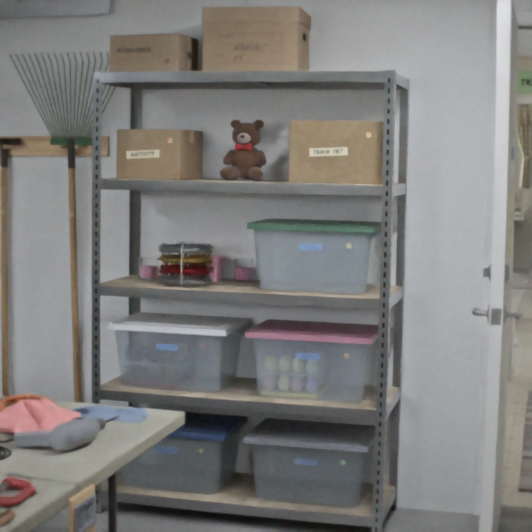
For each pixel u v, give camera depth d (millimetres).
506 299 3980
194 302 4890
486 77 4489
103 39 4891
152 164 4525
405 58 4566
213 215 4833
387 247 4198
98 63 4907
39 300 5079
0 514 2189
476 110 4511
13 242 5087
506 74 3615
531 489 4986
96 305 4517
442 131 4554
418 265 4628
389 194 4178
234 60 4387
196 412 4874
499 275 3679
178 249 4451
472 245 4564
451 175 4561
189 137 4575
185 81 4343
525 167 15234
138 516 4572
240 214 4802
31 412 2935
